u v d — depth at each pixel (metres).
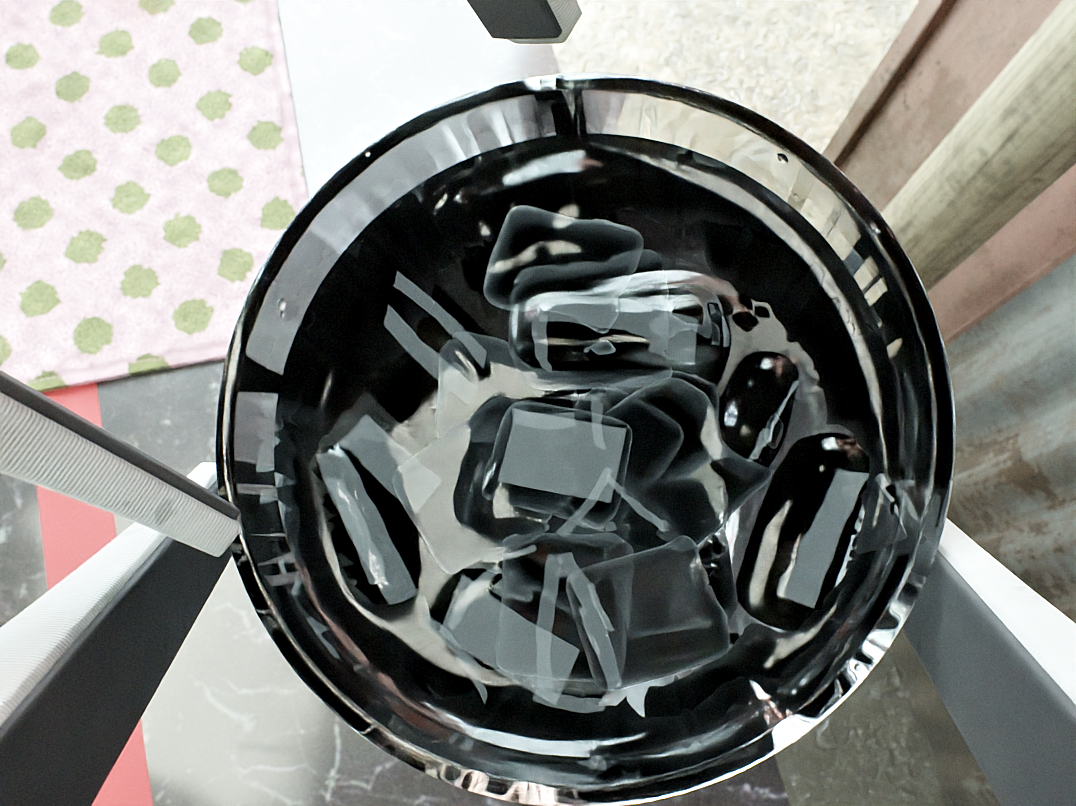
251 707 0.374
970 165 0.697
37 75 0.452
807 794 1.066
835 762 1.079
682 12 1.393
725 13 1.396
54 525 0.391
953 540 0.102
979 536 0.887
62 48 0.458
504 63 0.475
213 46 0.463
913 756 1.086
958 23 0.918
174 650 0.100
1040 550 0.787
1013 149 0.655
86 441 0.072
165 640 0.098
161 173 0.440
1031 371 0.747
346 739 0.372
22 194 0.433
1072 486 0.740
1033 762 0.079
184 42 0.463
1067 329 0.695
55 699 0.075
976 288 0.986
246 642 0.382
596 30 1.374
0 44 0.456
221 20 0.468
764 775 0.377
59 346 0.411
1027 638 0.083
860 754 1.083
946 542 0.101
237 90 0.456
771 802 0.374
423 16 0.481
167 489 0.079
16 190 0.433
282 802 0.364
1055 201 0.841
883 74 1.042
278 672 0.379
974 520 0.890
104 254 0.426
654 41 1.374
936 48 0.961
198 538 0.083
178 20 0.467
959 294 1.018
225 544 0.085
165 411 0.409
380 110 0.462
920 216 0.776
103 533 0.392
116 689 0.086
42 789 0.074
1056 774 0.075
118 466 0.074
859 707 1.099
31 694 0.073
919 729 1.095
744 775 0.377
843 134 1.158
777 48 1.382
